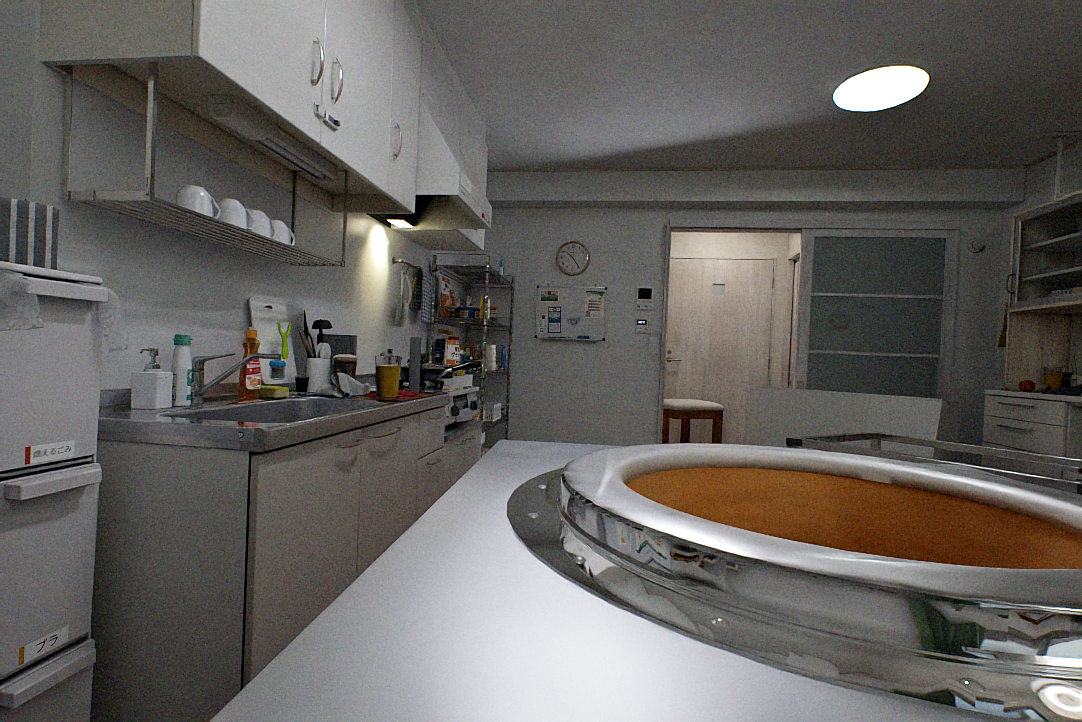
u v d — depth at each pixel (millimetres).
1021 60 2468
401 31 2051
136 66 1296
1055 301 2952
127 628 1116
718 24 2302
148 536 1108
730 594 298
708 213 4176
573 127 3387
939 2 2107
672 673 232
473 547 374
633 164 3979
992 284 3902
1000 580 274
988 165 3709
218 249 1676
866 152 3580
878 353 3978
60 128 1192
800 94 2860
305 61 1451
